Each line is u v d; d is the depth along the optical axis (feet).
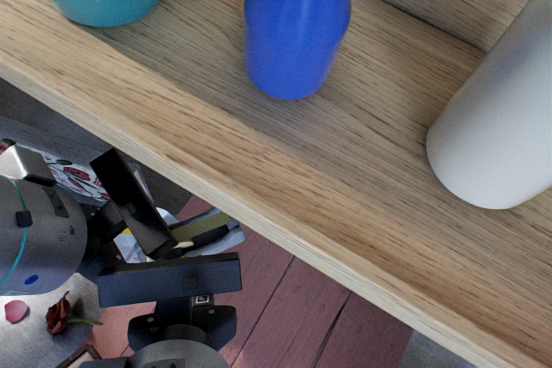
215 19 1.098
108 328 2.357
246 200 0.870
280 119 1.001
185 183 0.944
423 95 1.070
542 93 0.656
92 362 1.116
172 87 1.005
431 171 0.986
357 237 0.905
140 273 1.279
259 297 2.502
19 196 1.123
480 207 0.963
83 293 2.420
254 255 2.597
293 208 0.916
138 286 1.281
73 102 0.919
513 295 0.890
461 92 0.857
